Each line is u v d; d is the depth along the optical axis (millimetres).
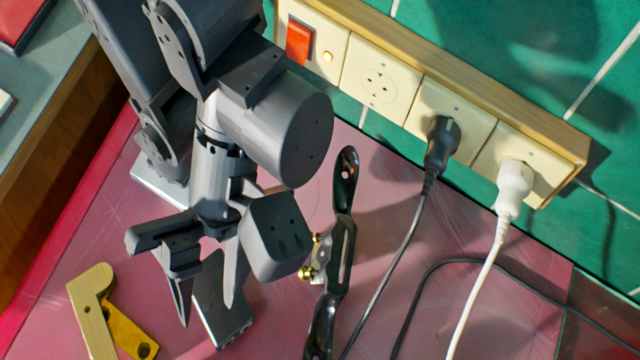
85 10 550
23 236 739
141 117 615
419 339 700
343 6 604
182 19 383
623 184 613
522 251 755
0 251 702
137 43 567
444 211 761
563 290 743
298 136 412
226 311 660
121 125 747
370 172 767
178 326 671
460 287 728
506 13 531
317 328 667
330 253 680
